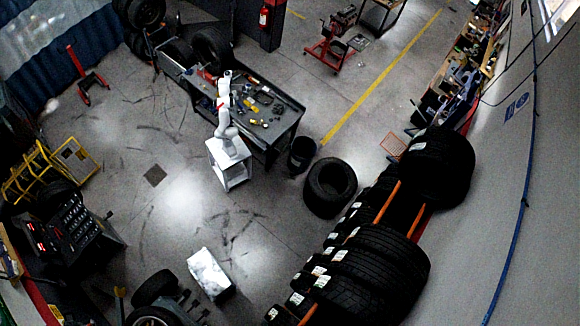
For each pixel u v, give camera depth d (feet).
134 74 14.486
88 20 11.668
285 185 12.857
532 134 4.766
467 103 9.020
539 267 2.769
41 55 10.280
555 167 3.637
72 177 10.289
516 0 14.444
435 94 13.285
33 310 4.995
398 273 4.910
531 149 4.527
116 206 11.114
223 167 10.156
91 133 12.439
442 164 6.373
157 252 10.608
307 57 16.846
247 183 12.626
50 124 12.213
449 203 7.082
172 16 17.206
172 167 12.396
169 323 7.055
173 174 12.255
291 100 11.289
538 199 3.707
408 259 5.058
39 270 6.954
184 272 10.456
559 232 2.753
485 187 6.095
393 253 5.121
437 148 6.553
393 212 10.110
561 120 4.061
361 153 14.245
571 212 2.698
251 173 12.872
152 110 13.583
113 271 9.851
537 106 5.451
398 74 17.537
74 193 8.226
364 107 15.680
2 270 4.800
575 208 2.647
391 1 16.800
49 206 7.638
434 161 6.493
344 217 10.863
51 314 5.714
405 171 7.505
